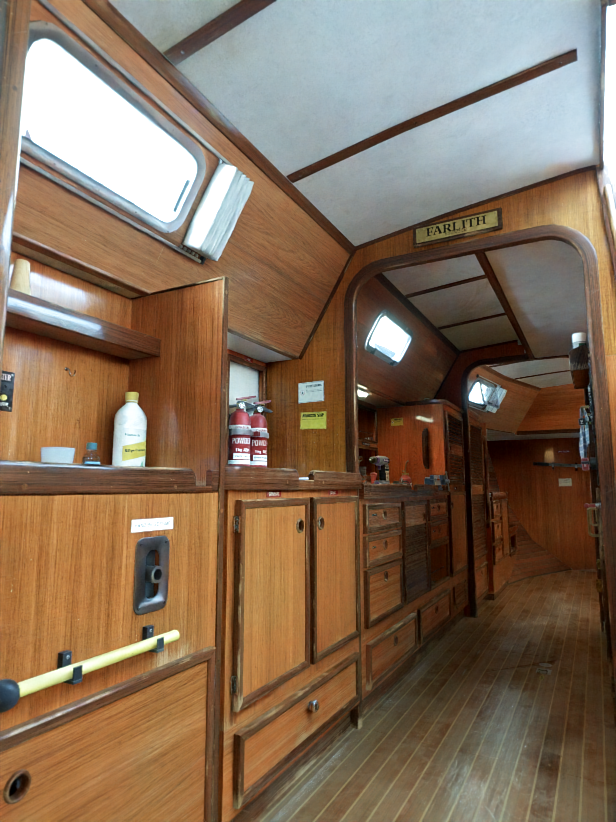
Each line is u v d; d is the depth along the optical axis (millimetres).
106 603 1007
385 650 2213
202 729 1199
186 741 1152
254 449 2166
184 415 1417
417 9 1198
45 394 1294
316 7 1171
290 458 2252
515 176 1861
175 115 1322
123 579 1046
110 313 1488
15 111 864
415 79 1396
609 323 1749
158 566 1106
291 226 1864
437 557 3276
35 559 887
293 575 1596
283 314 2064
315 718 1656
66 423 1340
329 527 1830
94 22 1102
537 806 1494
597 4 1219
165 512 1160
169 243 1486
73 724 914
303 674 1636
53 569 915
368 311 2579
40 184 1166
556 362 4434
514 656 2818
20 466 874
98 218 1305
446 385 3944
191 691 1176
